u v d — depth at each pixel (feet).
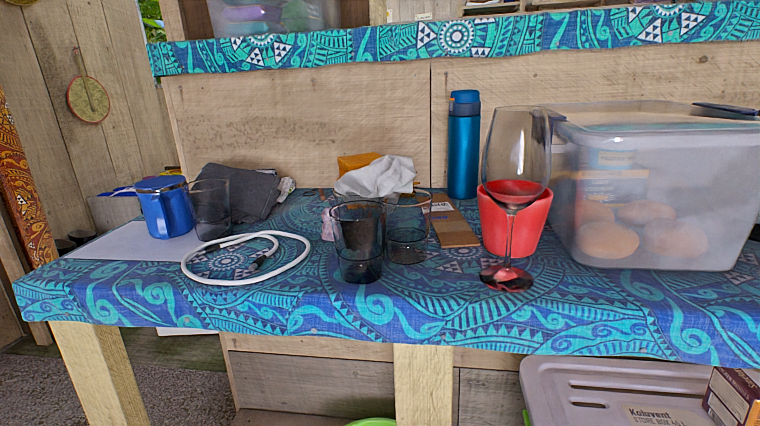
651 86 2.610
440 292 1.700
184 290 1.846
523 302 1.597
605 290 1.643
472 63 2.739
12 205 5.434
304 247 2.194
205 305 1.837
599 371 3.161
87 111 7.089
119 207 7.069
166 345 5.781
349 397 4.028
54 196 6.547
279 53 2.763
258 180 2.767
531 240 1.898
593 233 1.885
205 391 4.898
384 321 1.705
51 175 6.494
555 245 2.053
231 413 4.567
